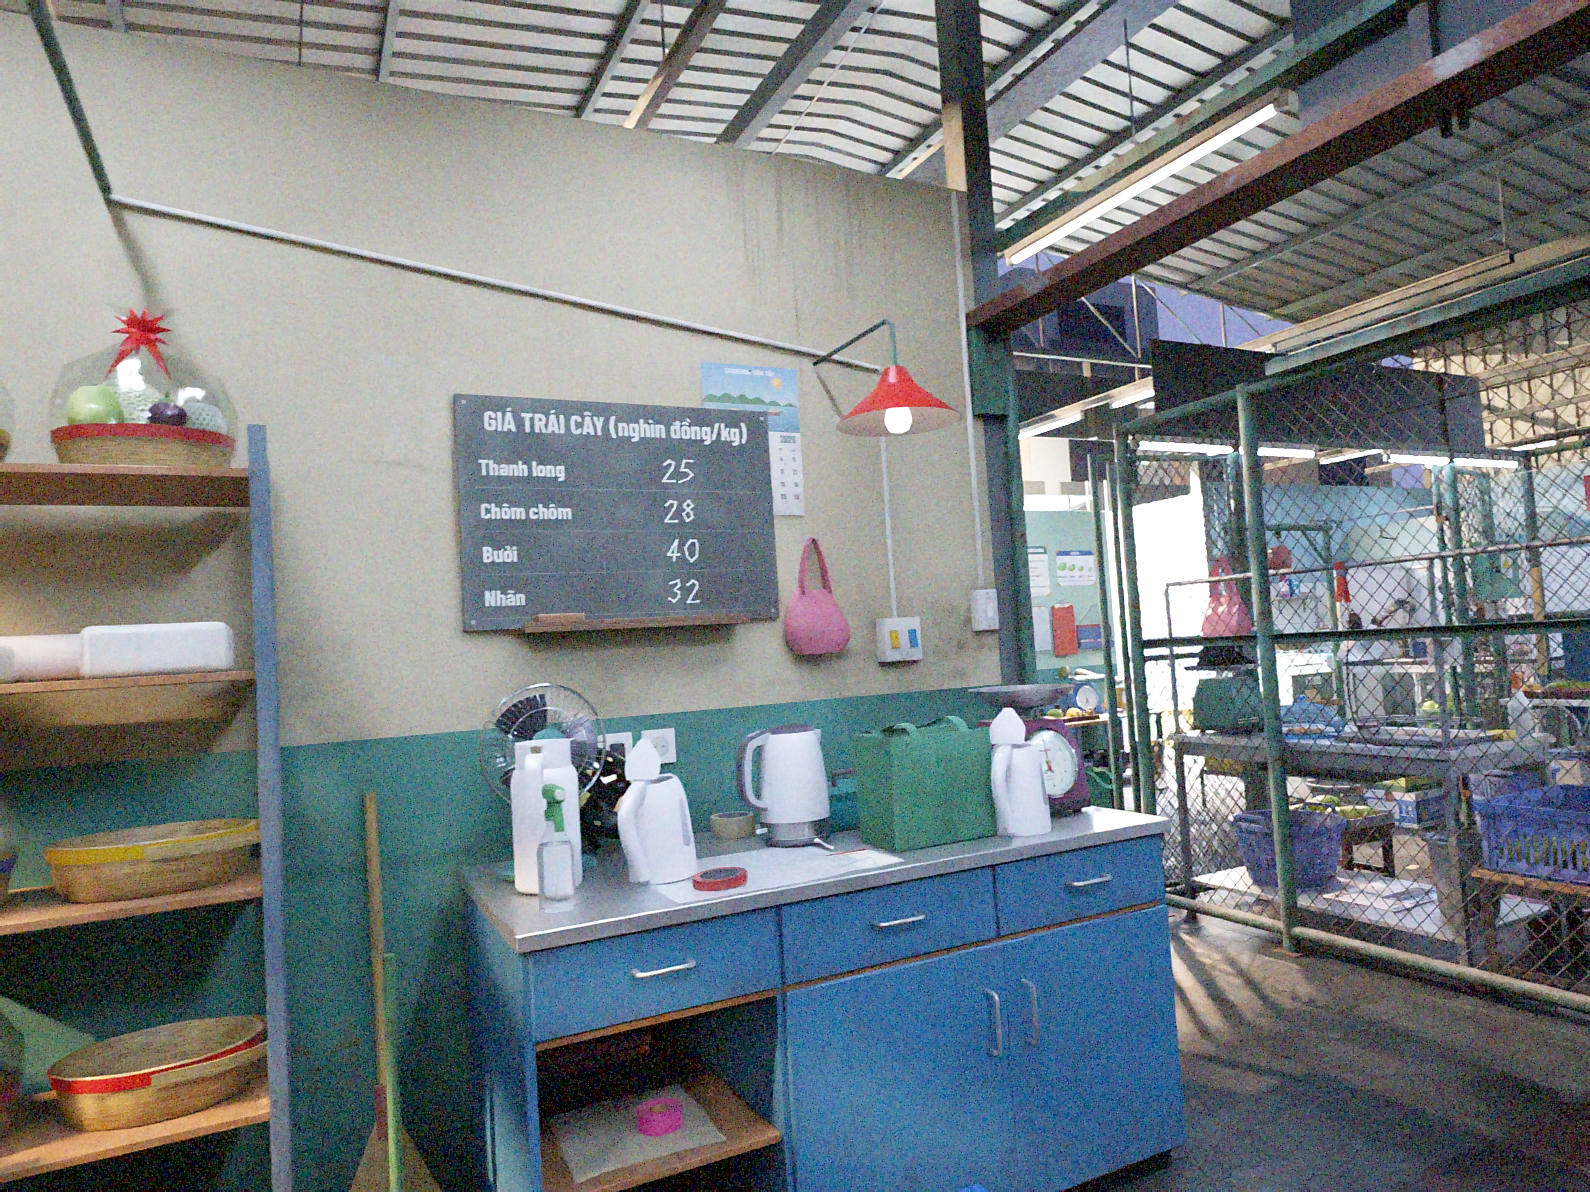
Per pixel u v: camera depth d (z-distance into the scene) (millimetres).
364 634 2193
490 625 2295
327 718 2149
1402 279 9594
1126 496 4368
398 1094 1832
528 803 1853
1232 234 8801
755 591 2601
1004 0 5968
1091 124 7247
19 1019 1877
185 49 2120
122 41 2069
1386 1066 2737
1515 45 1647
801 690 2664
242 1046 1792
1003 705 2425
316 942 2107
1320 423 5093
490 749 2294
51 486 1756
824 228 2801
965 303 3005
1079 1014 2141
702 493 2554
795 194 2767
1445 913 3525
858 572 2769
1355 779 3667
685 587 2515
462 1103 2212
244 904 2053
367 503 2216
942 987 1991
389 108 2298
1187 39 6293
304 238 2179
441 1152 2186
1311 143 1969
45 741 1926
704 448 2566
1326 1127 2429
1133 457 4393
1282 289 9931
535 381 2404
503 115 2416
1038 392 8933
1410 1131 2386
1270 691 3748
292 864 2097
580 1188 1700
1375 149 1985
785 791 2218
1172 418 4135
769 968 1837
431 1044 2192
